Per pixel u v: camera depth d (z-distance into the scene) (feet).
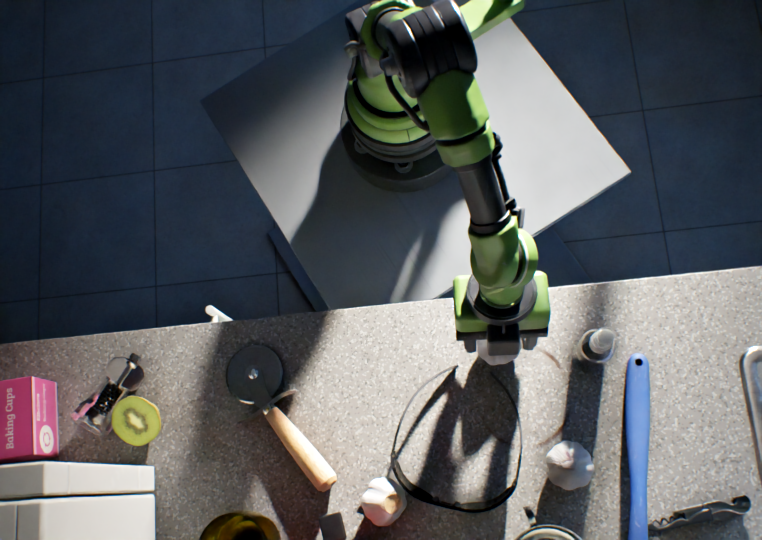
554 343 3.093
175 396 3.233
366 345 3.183
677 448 2.952
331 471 3.022
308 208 3.887
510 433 3.038
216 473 3.142
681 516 2.898
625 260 6.120
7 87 7.153
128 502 2.857
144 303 6.527
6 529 2.292
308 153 3.952
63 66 7.130
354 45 2.861
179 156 6.787
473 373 3.106
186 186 6.717
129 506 2.862
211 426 3.187
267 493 3.100
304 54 4.078
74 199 6.819
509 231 2.387
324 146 3.950
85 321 6.556
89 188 6.825
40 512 2.292
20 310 6.650
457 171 2.305
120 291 6.577
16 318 6.638
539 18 6.662
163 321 6.472
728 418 2.953
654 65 6.444
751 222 6.066
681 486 2.921
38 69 7.155
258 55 6.911
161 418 3.220
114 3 7.212
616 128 6.365
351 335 3.200
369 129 3.452
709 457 2.931
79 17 7.225
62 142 6.958
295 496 3.085
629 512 2.923
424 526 3.001
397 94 2.233
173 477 3.160
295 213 3.889
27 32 7.258
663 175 6.232
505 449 3.027
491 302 2.659
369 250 3.800
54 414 3.247
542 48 6.598
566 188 3.749
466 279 2.763
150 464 3.183
